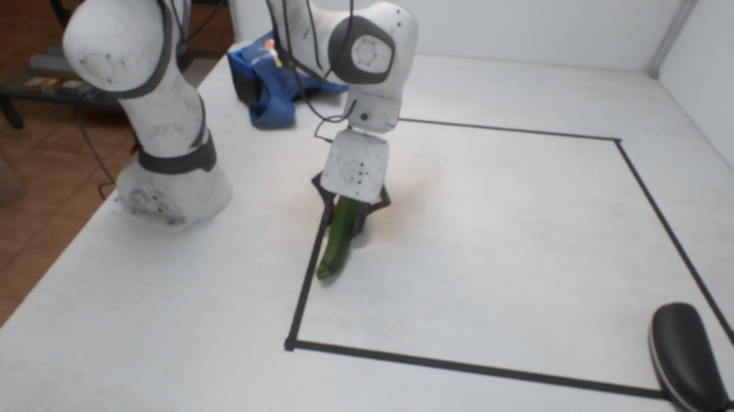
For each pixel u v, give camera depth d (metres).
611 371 0.580
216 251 0.712
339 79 0.563
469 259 0.715
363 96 0.621
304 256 0.709
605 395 0.556
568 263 0.715
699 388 0.506
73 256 0.695
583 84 1.184
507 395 0.552
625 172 0.901
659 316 0.590
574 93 1.145
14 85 2.053
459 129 1.001
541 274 0.697
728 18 0.975
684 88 1.099
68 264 0.683
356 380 0.560
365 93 0.659
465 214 0.794
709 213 0.816
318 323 0.620
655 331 0.580
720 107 0.970
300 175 0.862
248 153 0.910
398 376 0.566
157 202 0.737
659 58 1.196
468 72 1.216
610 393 0.558
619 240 0.757
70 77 2.066
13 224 1.689
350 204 0.732
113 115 2.277
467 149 0.944
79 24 0.465
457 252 0.726
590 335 0.619
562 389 0.560
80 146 2.071
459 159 0.916
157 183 0.704
